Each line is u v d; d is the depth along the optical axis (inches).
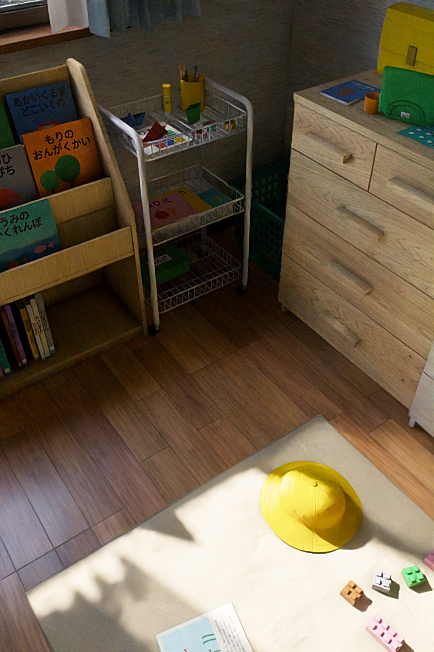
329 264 72.84
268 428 73.44
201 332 86.06
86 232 74.10
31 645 55.26
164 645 54.82
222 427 73.58
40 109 68.99
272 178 98.27
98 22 68.60
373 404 76.18
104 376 79.84
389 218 63.00
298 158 71.31
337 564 60.60
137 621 56.59
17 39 68.42
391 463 69.68
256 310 89.54
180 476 68.47
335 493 62.25
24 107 67.99
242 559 61.01
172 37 79.62
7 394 77.06
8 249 67.63
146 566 60.51
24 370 77.62
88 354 81.56
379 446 71.44
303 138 67.44
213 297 91.79
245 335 85.58
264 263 95.44
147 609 57.40
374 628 55.20
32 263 67.45
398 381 72.38
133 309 84.16
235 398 76.98
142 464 69.68
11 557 61.46
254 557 61.16
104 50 75.22
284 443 71.53
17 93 67.17
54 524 64.15
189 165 93.40
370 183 63.26
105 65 76.39
